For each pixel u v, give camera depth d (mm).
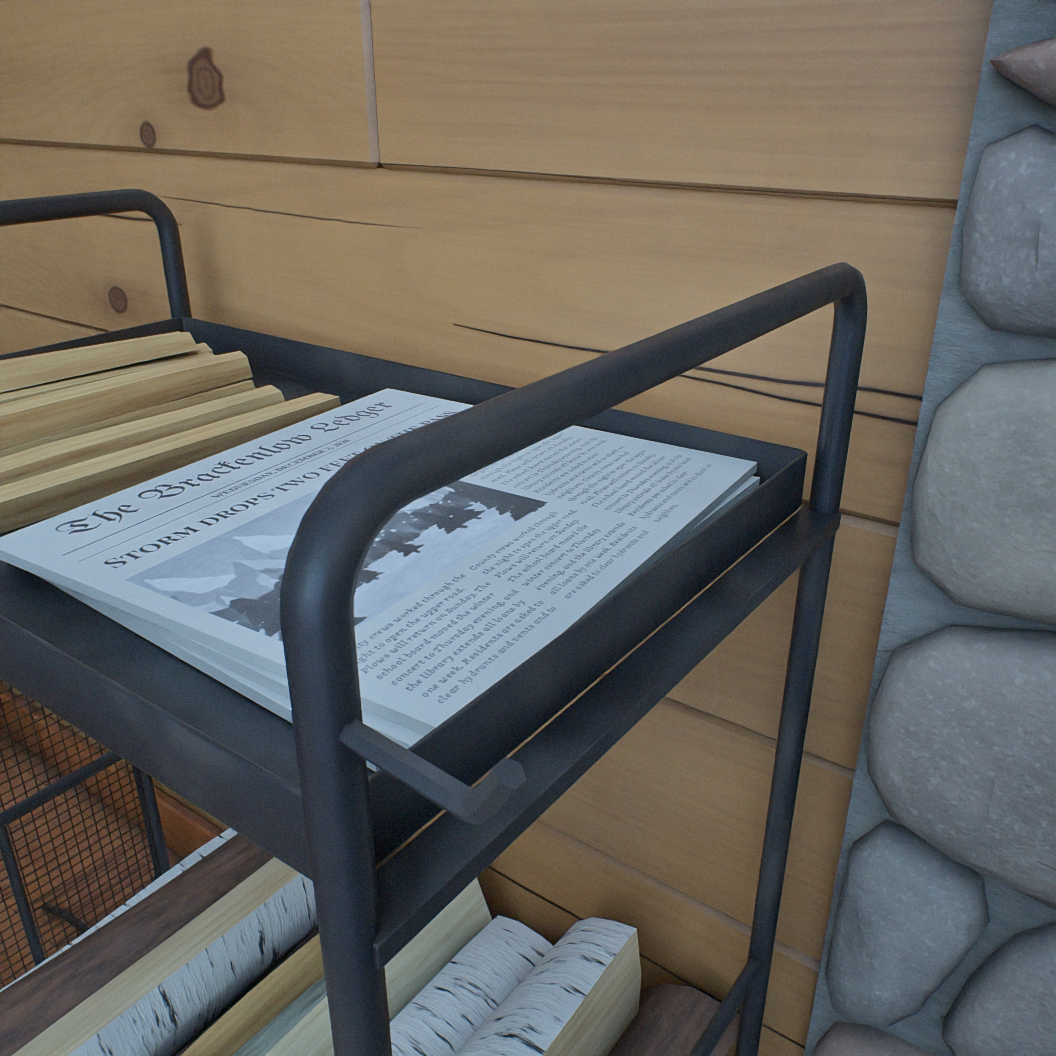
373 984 286
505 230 683
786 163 552
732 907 779
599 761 813
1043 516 476
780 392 602
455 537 476
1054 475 467
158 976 774
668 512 502
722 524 468
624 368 318
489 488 532
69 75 921
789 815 649
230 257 872
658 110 586
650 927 845
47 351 766
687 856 790
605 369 312
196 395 684
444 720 340
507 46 632
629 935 759
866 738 615
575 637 374
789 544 518
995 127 458
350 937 274
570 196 643
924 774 562
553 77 620
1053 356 477
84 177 964
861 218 538
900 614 572
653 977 866
